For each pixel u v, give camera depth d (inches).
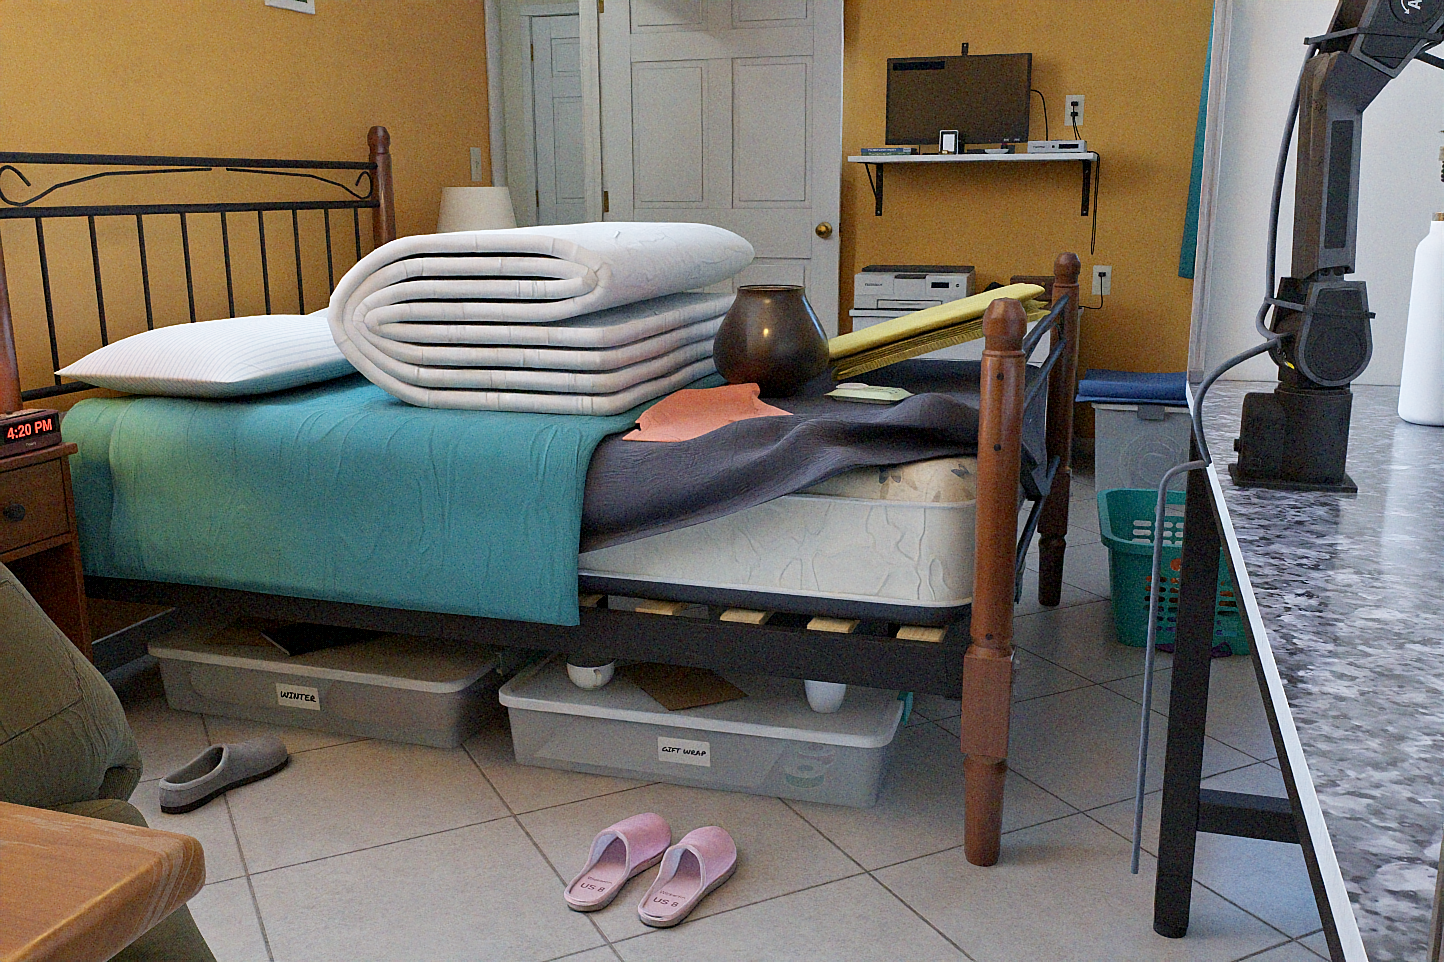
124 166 116.86
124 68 116.10
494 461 89.17
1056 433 130.95
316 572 94.13
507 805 92.39
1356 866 20.15
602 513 87.85
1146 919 77.53
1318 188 43.15
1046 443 132.01
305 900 80.21
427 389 100.10
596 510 87.83
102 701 42.86
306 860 85.00
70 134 110.85
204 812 91.65
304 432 94.44
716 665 87.07
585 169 221.74
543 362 95.96
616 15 212.25
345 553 93.19
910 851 85.63
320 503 93.75
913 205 208.67
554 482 87.57
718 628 86.42
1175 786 73.53
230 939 76.09
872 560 83.62
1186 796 73.47
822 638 84.21
